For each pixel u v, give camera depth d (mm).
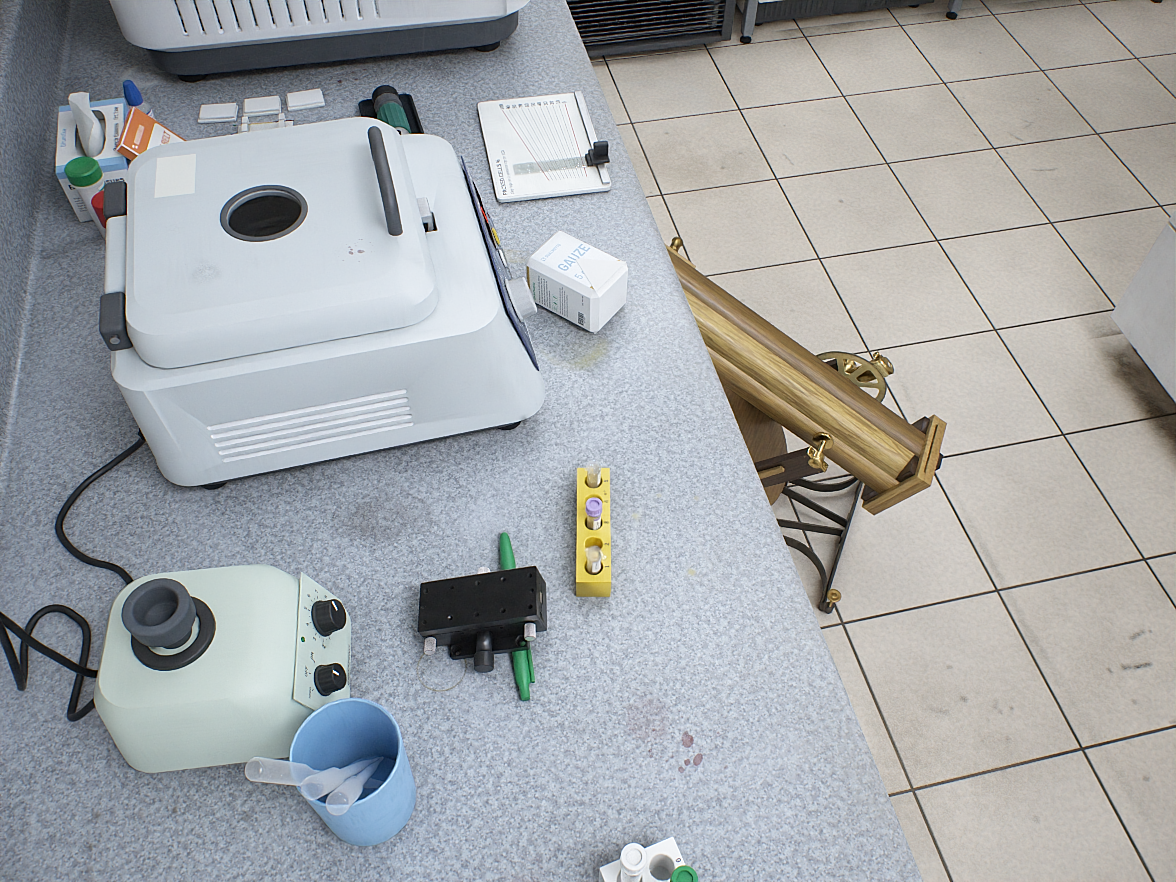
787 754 701
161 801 675
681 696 726
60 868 648
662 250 1015
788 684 733
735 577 786
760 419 1836
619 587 779
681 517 820
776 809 678
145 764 661
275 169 793
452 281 768
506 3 1149
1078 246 2372
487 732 707
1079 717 1664
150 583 624
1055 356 2156
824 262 2324
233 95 1162
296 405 753
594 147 1070
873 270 2310
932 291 2271
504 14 1159
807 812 677
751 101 2704
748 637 755
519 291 811
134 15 1074
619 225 1036
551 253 927
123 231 765
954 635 1751
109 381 897
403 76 1191
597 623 760
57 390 890
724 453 860
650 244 1019
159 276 718
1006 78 2790
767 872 654
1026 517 1903
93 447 853
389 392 775
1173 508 1922
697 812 676
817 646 752
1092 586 1815
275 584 673
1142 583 1820
